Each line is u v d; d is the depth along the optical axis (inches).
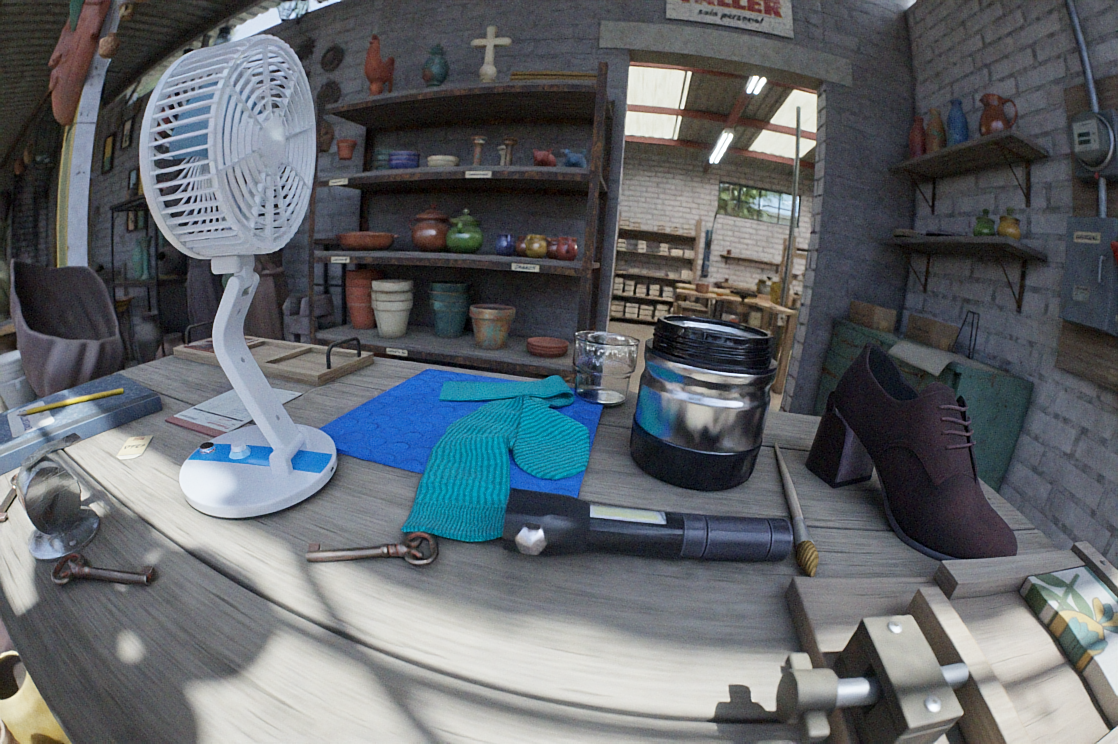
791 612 7.73
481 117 73.82
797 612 7.45
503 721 5.45
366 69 63.56
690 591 8.69
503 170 60.81
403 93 60.06
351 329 81.13
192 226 7.25
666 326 13.10
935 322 48.62
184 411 14.40
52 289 27.74
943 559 8.61
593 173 58.11
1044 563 5.94
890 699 3.79
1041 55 19.57
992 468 36.13
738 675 6.34
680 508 12.10
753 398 12.26
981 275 43.72
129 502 8.29
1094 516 18.67
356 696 5.41
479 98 62.97
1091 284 19.41
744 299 152.53
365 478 12.18
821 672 4.62
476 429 15.11
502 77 72.39
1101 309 18.18
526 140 75.28
